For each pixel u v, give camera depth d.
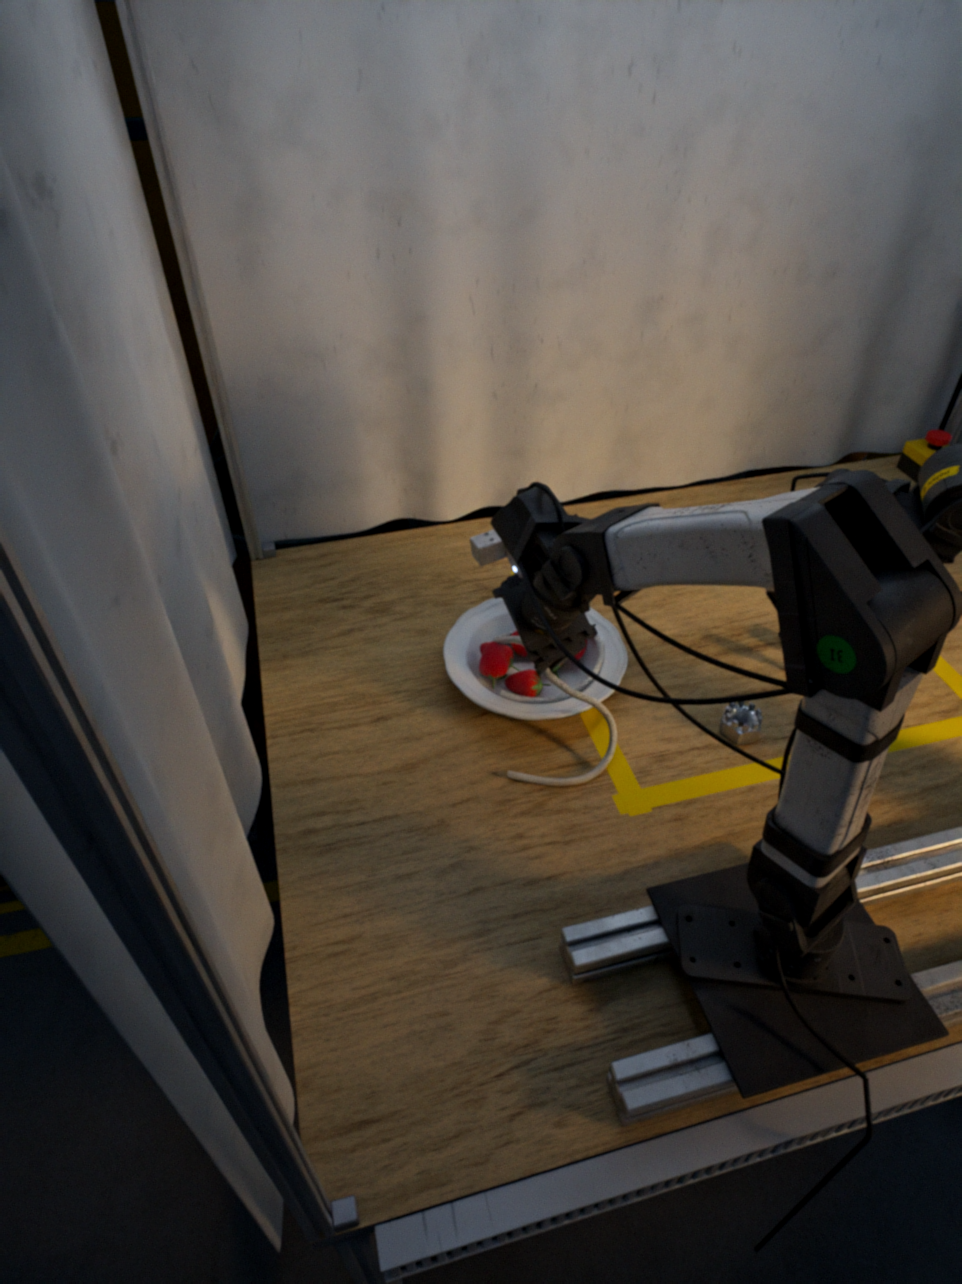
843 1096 0.696
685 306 1.221
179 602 0.688
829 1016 0.699
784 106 1.072
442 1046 0.726
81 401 0.425
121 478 0.576
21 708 0.221
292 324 1.092
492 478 1.355
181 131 0.926
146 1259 1.301
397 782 0.948
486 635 1.099
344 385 1.170
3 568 0.201
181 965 0.317
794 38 1.021
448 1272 1.286
